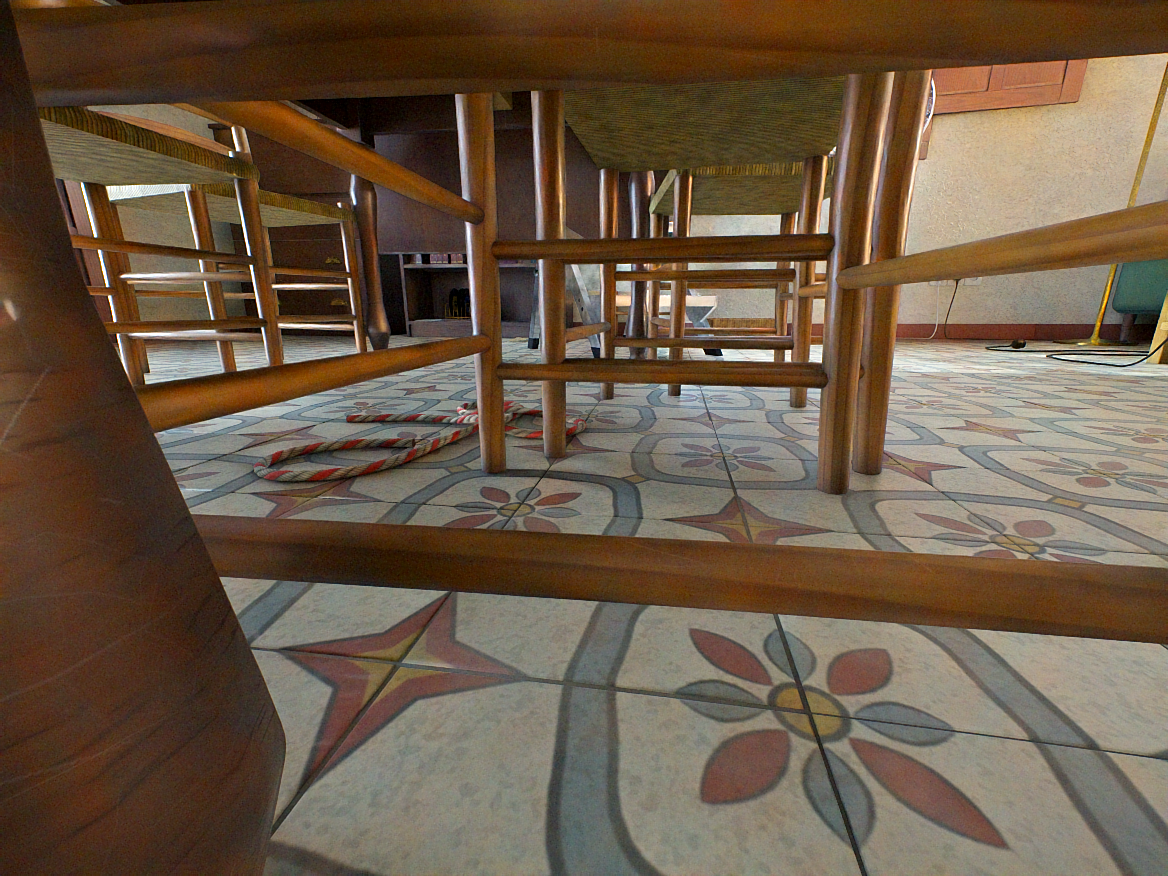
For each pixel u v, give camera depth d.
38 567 0.058
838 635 0.279
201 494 0.484
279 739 0.093
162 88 0.111
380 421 0.787
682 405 0.919
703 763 0.201
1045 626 0.115
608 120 0.643
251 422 0.778
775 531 0.406
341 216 1.398
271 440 0.676
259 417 0.812
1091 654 0.267
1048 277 2.601
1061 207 2.518
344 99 1.349
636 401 0.956
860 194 0.416
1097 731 0.219
